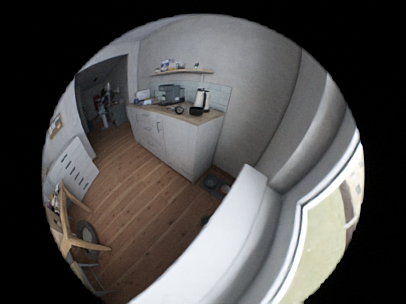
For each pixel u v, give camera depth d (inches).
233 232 10.65
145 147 63.43
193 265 7.87
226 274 7.34
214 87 32.52
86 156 34.27
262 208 12.95
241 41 10.49
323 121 4.38
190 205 48.39
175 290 5.50
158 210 44.30
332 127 3.55
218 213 12.01
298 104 11.12
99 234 27.48
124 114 90.13
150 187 50.92
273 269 5.13
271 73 16.47
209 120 31.96
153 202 46.25
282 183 13.55
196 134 31.44
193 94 39.75
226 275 7.26
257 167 37.29
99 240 25.46
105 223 32.59
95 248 15.94
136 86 51.97
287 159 11.42
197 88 36.44
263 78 19.83
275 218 12.02
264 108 27.91
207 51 19.89
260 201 13.63
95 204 36.22
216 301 4.78
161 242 35.49
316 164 7.74
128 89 48.17
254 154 43.11
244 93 28.39
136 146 69.72
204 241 9.75
